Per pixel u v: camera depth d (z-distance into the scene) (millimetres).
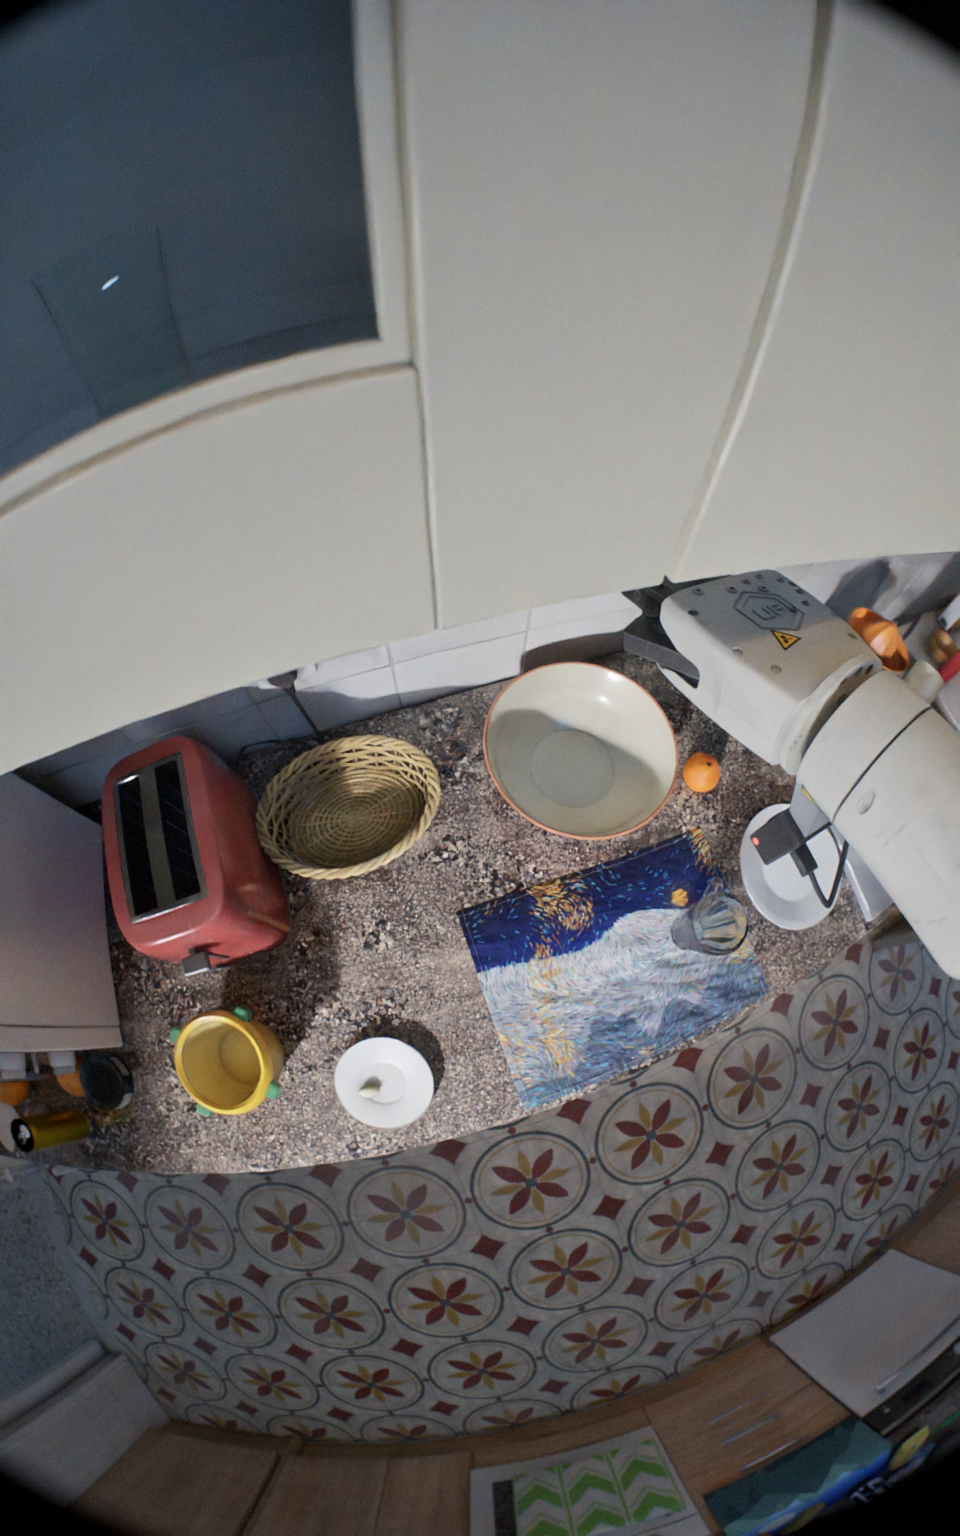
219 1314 744
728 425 87
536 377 69
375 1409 550
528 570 114
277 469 72
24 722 96
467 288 52
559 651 769
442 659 696
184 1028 456
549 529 104
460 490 88
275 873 606
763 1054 1213
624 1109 1175
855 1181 903
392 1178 1086
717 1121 1123
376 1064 520
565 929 604
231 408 60
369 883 636
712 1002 547
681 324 61
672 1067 1227
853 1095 1083
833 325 59
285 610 102
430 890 632
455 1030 547
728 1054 1228
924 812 129
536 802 668
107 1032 481
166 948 426
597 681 706
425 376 65
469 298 53
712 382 74
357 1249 953
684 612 226
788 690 182
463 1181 1083
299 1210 1013
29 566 64
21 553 61
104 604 80
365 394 65
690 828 664
